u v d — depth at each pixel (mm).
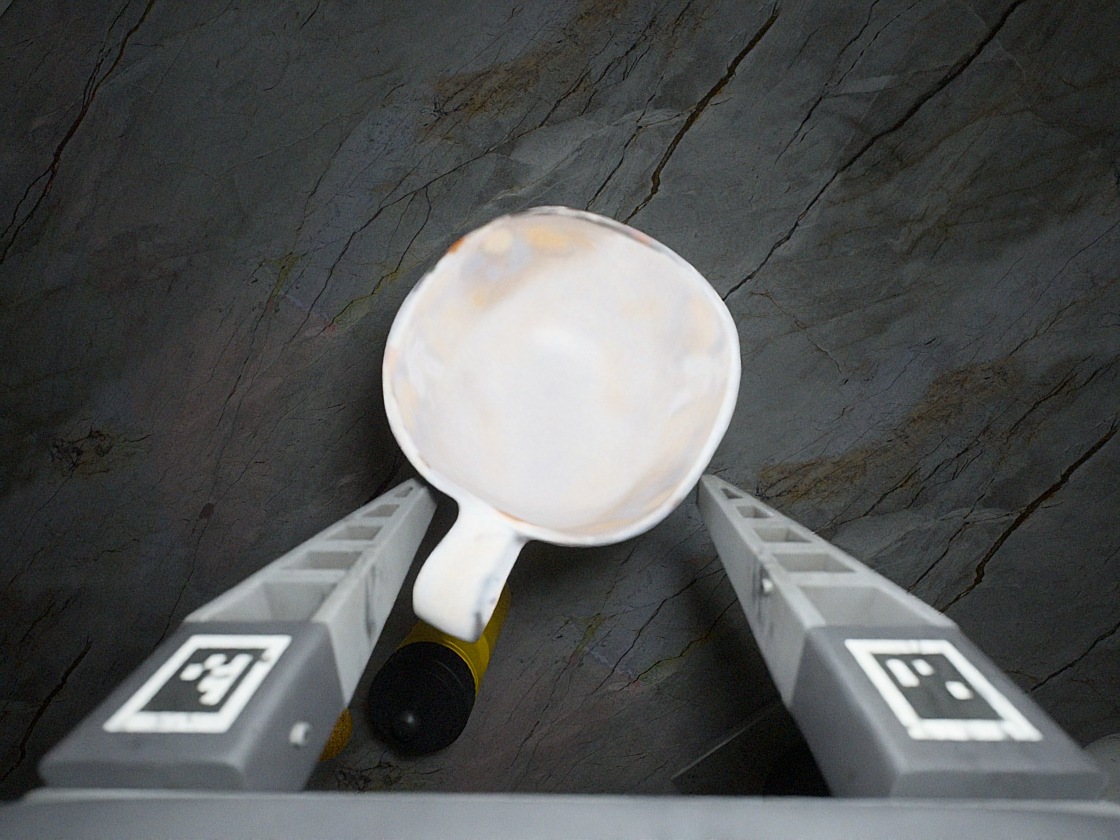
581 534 117
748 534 101
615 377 174
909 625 73
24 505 539
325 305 485
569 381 175
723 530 113
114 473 525
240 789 56
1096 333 427
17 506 540
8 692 566
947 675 64
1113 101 408
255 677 65
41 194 500
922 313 438
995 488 448
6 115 494
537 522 122
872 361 446
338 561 97
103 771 55
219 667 66
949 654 68
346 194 472
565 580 493
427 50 452
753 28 426
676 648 490
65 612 548
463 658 344
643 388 170
